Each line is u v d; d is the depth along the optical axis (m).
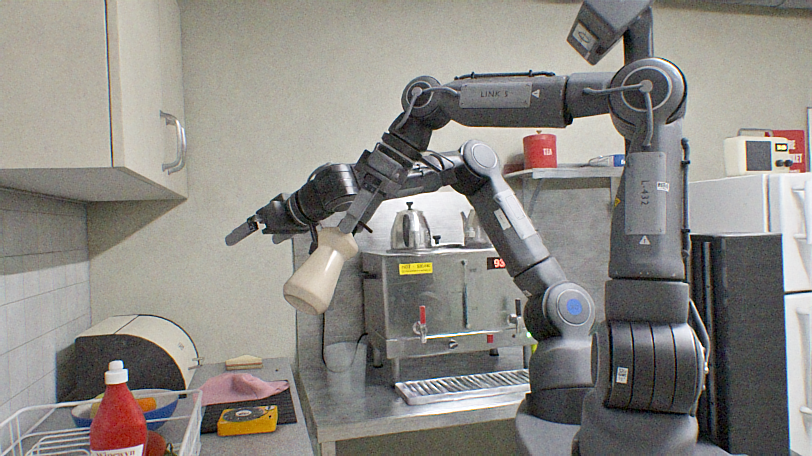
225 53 1.957
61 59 0.954
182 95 1.874
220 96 1.952
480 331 1.774
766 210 1.814
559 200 2.254
